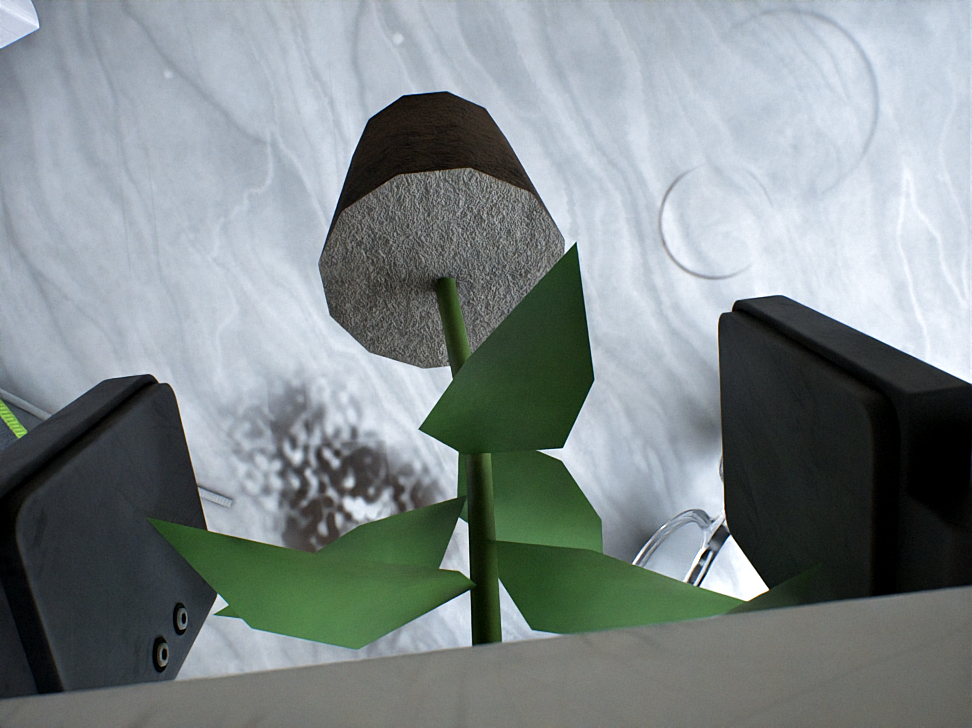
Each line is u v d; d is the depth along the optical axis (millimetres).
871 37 300
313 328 308
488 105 300
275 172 301
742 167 305
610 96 301
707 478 318
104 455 77
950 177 307
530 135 302
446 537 124
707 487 319
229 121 299
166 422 93
